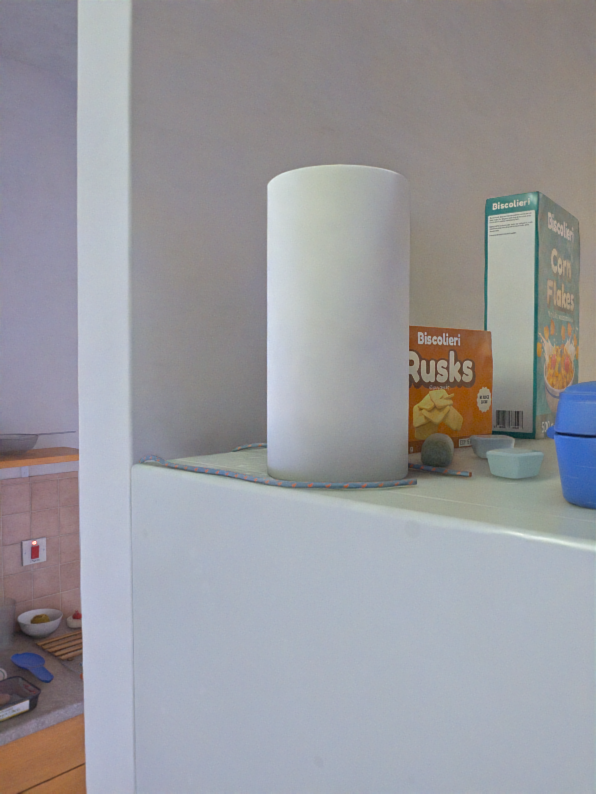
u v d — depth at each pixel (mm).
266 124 761
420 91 995
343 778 424
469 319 1122
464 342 697
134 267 638
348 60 867
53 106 2354
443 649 372
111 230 653
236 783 496
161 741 560
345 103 865
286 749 459
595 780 316
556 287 824
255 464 577
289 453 483
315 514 435
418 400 653
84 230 687
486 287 804
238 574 487
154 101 648
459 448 697
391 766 398
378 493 443
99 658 691
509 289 786
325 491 450
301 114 804
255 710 479
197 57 685
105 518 674
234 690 494
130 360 639
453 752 369
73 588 2459
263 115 757
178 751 544
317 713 438
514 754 344
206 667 515
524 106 1262
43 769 1766
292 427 481
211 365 712
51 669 2014
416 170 992
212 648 510
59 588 2418
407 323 501
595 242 1564
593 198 1548
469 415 706
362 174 464
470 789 362
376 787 406
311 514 437
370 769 409
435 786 378
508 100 1212
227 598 496
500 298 793
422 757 383
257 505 471
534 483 482
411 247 987
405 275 494
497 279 795
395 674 395
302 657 446
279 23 772
